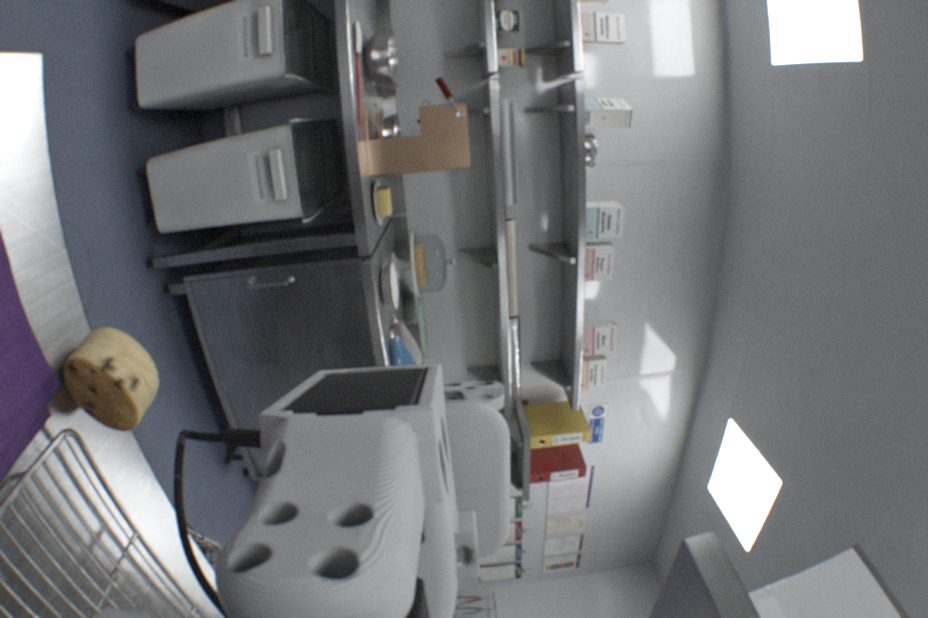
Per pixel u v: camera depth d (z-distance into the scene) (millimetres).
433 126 1464
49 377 201
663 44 1837
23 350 179
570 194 1932
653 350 2464
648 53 1855
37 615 133
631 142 2022
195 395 1716
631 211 2153
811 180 1463
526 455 2252
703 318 2408
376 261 1551
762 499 1871
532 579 3238
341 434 64
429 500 71
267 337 1592
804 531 1499
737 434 2159
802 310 1615
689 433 2731
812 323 1551
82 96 992
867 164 1135
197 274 1492
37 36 718
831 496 1361
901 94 893
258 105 1850
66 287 228
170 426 1491
